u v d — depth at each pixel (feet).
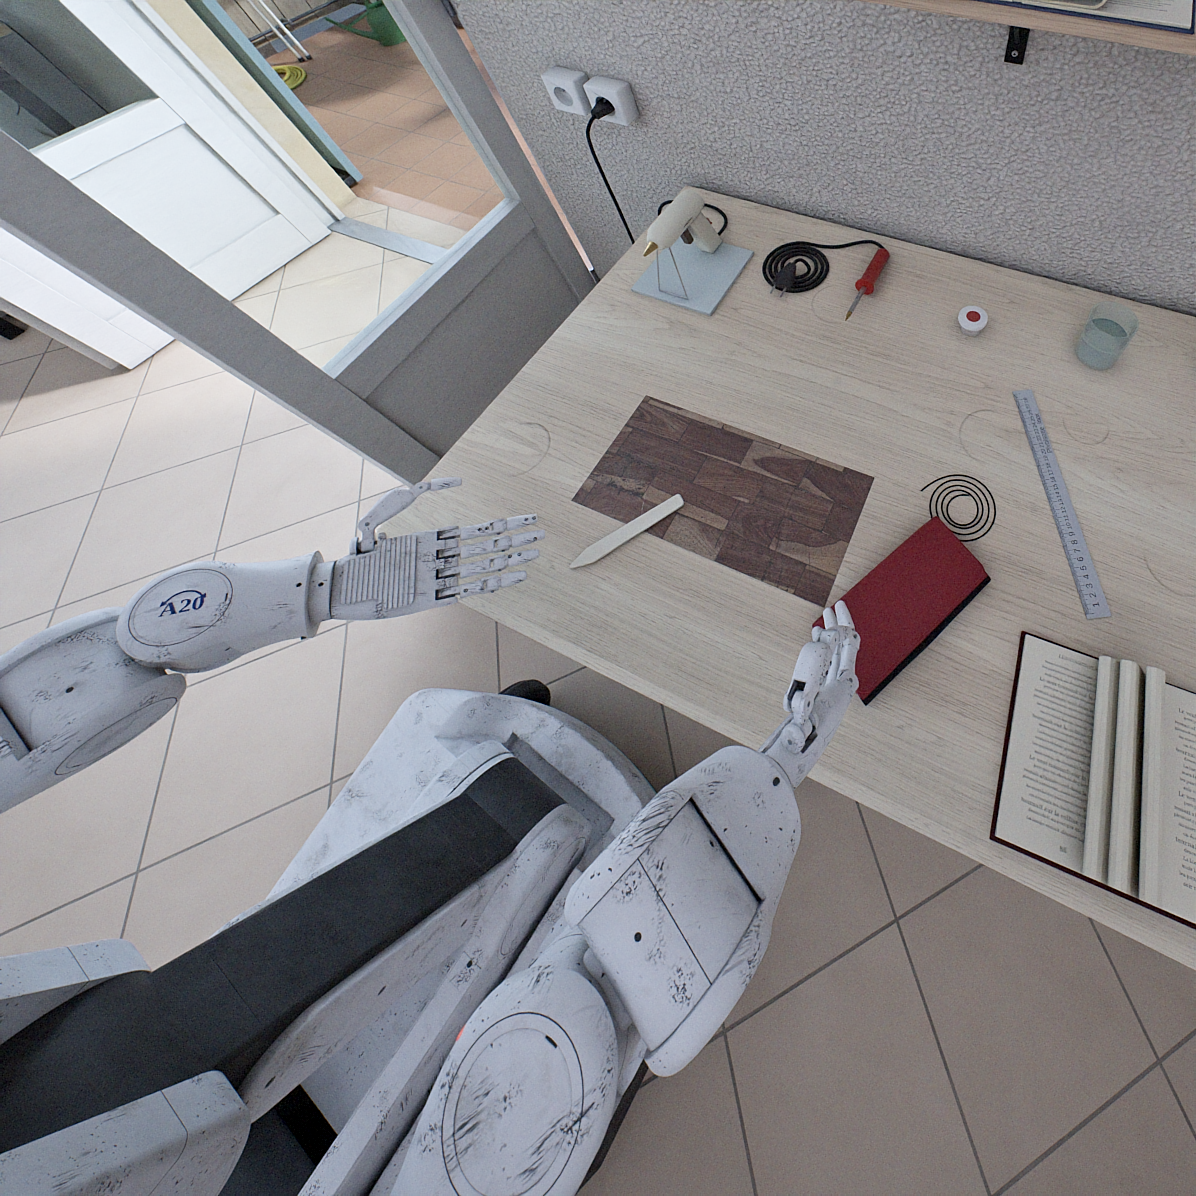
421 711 3.018
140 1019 1.513
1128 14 1.616
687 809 1.158
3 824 3.682
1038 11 1.681
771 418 2.739
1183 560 2.328
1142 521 2.427
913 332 3.051
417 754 2.906
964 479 2.546
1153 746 1.799
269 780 3.811
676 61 3.148
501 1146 0.880
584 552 2.340
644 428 2.707
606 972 1.012
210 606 1.660
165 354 5.958
